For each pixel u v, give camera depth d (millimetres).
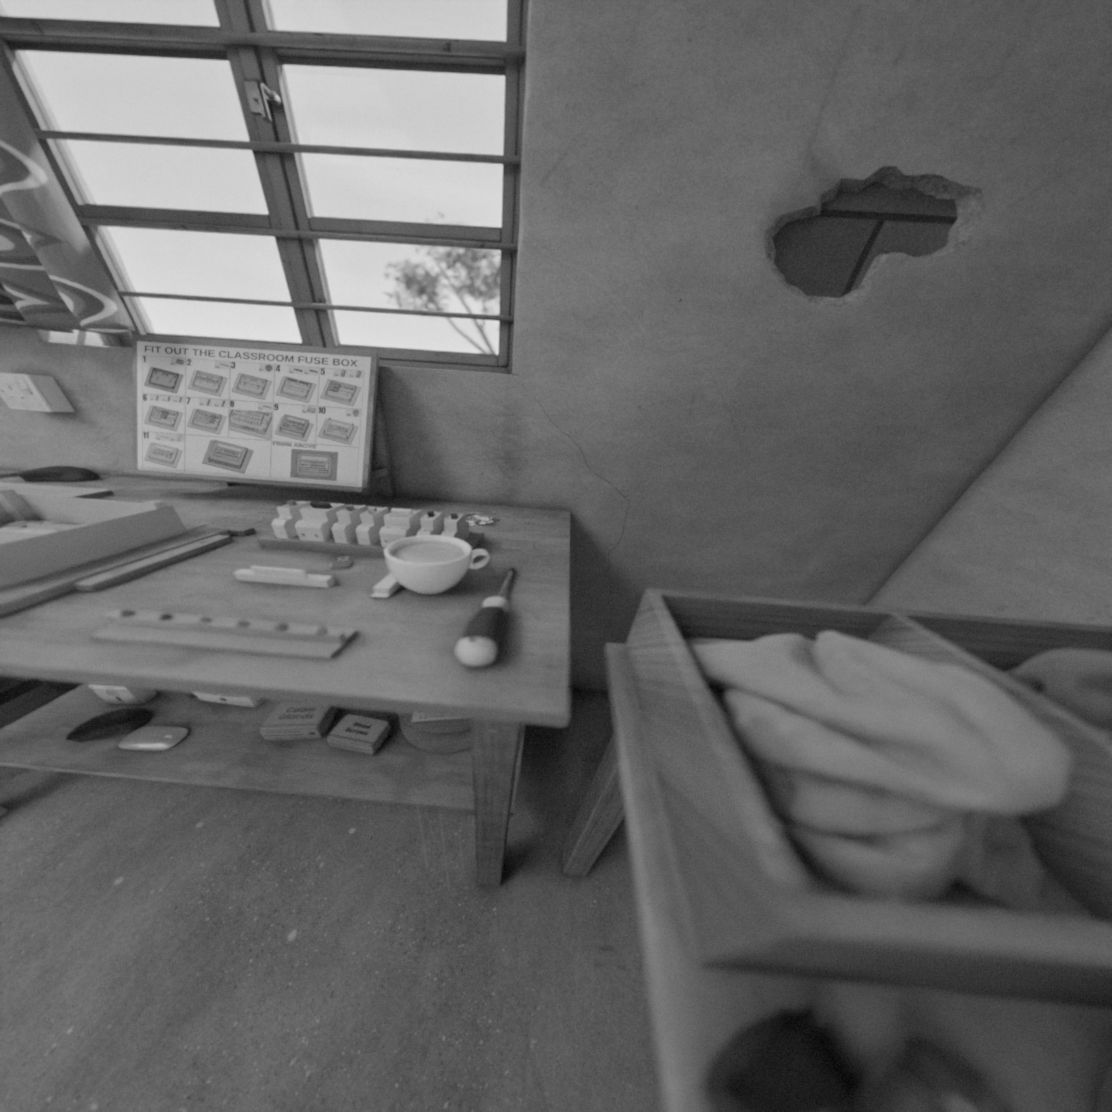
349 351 590
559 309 568
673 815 211
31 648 270
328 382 597
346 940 590
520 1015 529
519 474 738
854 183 471
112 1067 466
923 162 453
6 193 441
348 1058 485
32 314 542
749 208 487
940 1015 157
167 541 447
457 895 655
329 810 776
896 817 182
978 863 198
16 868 649
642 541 817
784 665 237
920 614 324
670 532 798
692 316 562
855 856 172
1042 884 199
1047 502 580
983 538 659
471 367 741
